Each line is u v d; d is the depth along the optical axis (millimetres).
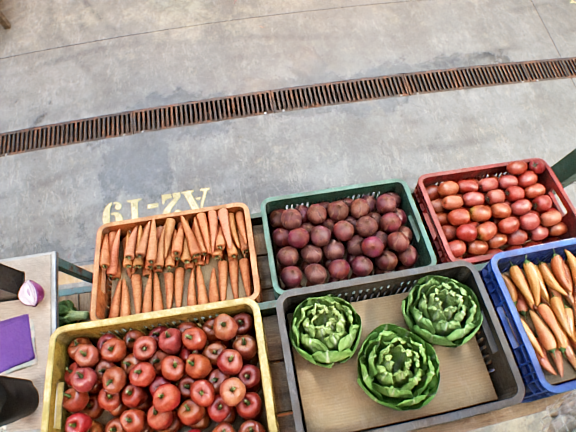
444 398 945
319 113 2284
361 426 920
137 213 2084
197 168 2169
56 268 1228
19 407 1012
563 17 2563
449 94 2337
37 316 1169
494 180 1410
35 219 2070
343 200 1422
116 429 940
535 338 981
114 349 935
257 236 1517
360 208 1360
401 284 1130
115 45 2440
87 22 2504
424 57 2423
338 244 1332
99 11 2534
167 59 2403
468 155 2207
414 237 1381
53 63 2398
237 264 1347
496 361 942
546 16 2561
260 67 2385
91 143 2217
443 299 1002
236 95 2321
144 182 2141
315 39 2458
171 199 2111
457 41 2469
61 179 2145
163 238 1344
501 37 2488
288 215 1342
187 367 916
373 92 2356
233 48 2431
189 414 886
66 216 2077
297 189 2133
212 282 1314
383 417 929
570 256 1028
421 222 1330
